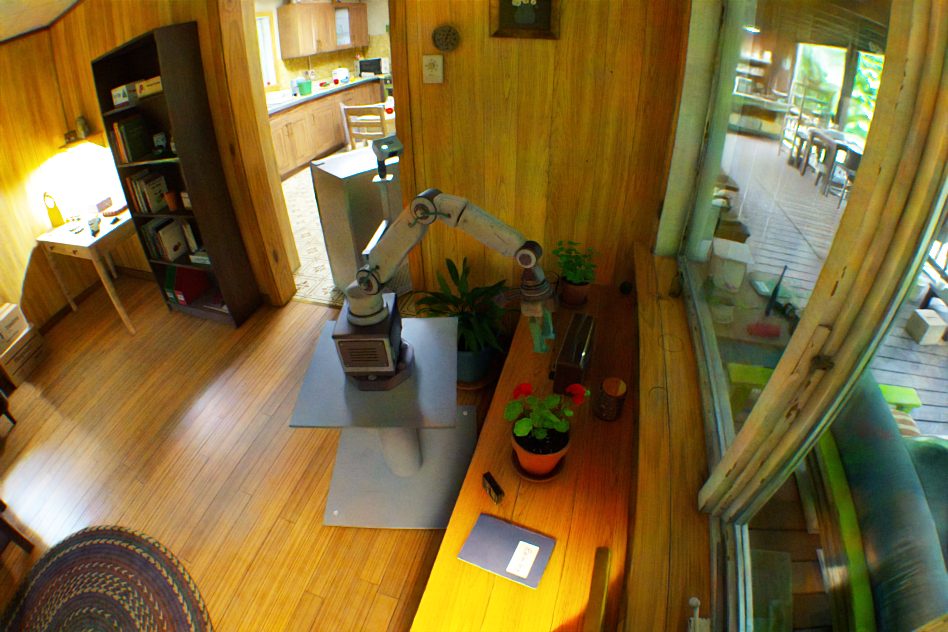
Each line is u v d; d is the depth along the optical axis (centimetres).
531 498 98.6
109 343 219.8
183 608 104.2
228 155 197.2
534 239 187.3
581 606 76.1
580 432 115.0
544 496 99.0
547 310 93.4
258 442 171.5
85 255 192.9
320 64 528.4
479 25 137.7
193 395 190.8
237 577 119.9
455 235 195.8
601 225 175.4
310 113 461.7
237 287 231.5
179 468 154.2
